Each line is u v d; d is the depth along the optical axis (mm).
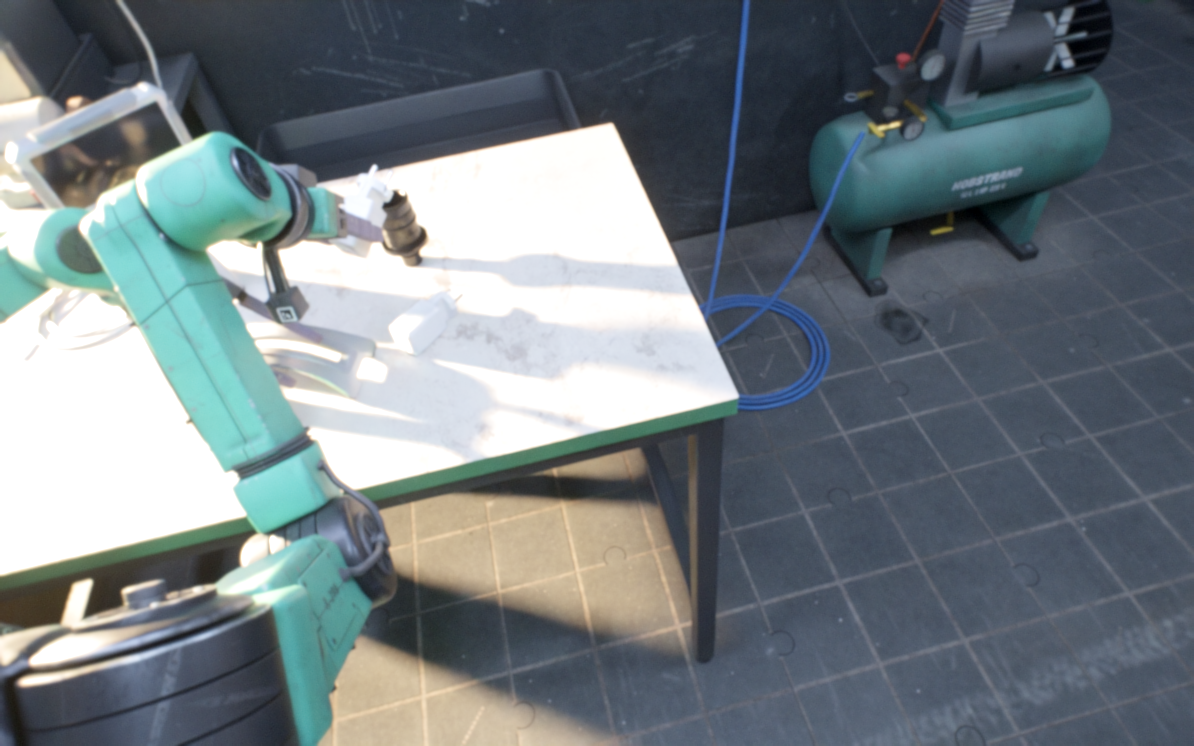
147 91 773
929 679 1277
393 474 724
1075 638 1300
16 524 728
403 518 1608
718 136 1940
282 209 545
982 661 1289
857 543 1463
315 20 1513
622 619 1405
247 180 501
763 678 1306
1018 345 1769
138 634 273
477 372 807
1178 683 1234
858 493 1539
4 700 268
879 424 1654
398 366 826
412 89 1662
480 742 1280
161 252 501
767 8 1718
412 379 810
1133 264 1916
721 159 1995
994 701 1244
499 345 832
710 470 856
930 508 1499
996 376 1712
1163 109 2381
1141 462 1522
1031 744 1195
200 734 270
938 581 1394
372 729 1313
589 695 1316
